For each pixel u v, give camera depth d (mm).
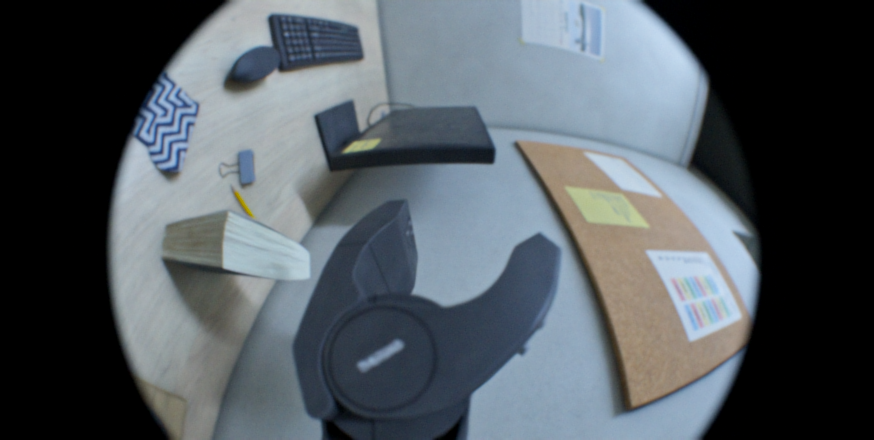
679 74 435
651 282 274
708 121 714
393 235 123
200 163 174
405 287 159
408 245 149
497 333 70
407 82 852
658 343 199
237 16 113
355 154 356
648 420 141
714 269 255
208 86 141
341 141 535
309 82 364
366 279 104
